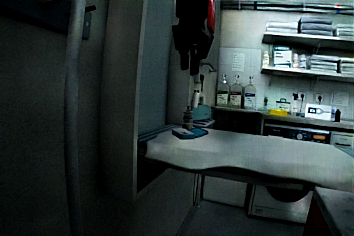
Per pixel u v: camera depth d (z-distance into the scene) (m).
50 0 0.239
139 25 0.391
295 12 1.858
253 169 0.355
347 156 0.425
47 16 0.261
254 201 1.557
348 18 1.656
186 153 0.415
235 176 0.392
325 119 1.446
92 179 0.431
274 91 1.998
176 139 0.517
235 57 2.127
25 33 0.246
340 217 0.172
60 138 0.335
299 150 0.476
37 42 0.268
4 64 0.223
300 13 1.839
